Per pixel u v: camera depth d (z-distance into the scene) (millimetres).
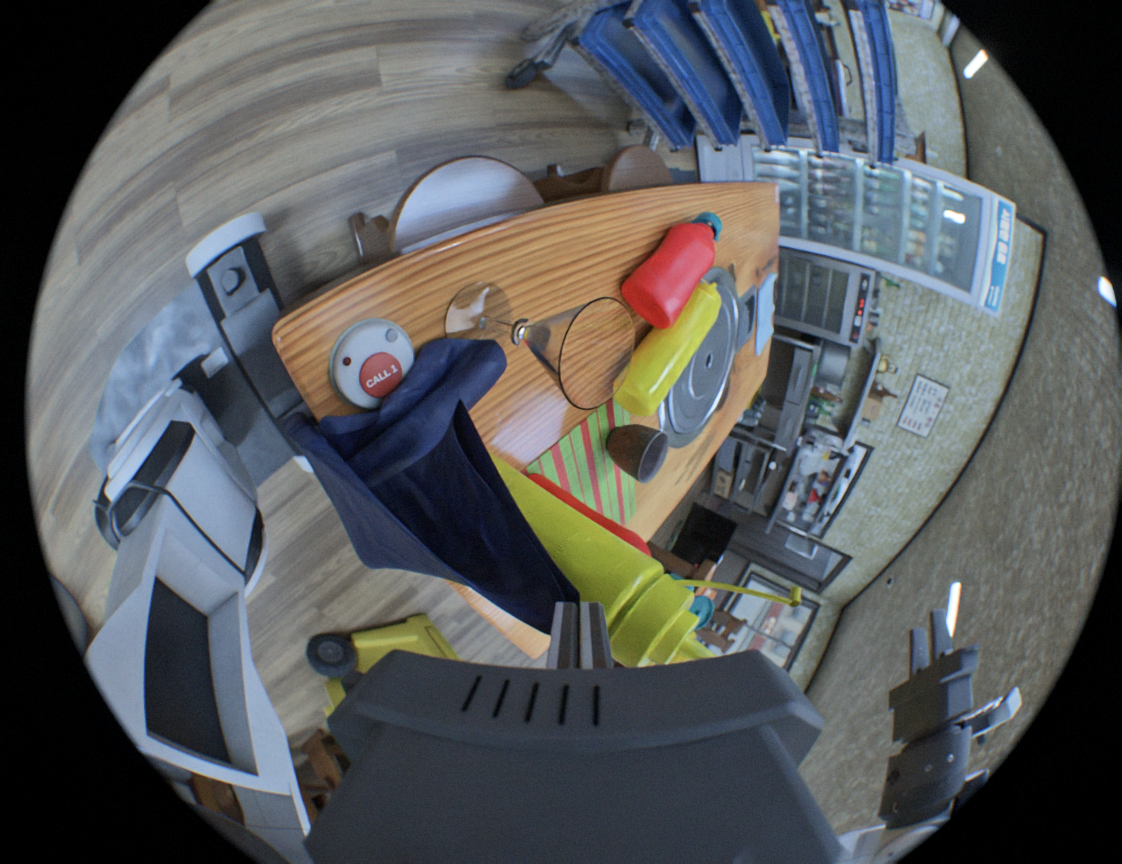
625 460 441
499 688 57
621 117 1136
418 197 419
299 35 249
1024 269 616
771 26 870
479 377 245
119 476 87
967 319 1206
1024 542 535
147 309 306
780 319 1979
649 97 772
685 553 3481
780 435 2410
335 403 208
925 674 122
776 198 777
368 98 516
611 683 60
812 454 2563
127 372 239
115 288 199
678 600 153
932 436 1783
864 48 216
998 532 834
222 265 349
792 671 2965
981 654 486
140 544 81
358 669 861
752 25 481
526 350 327
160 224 258
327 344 191
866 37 185
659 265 383
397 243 428
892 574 2357
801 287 2113
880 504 2439
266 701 107
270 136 389
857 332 1615
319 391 196
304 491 787
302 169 501
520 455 369
